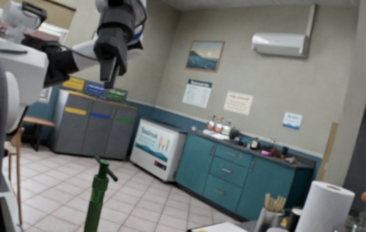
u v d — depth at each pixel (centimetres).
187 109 526.9
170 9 571.2
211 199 386.7
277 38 391.3
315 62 366.2
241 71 454.6
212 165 396.2
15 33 72.8
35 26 77.1
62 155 436.3
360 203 155.8
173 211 338.1
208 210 374.8
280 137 387.6
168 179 441.3
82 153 458.2
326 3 357.6
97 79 502.7
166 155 446.1
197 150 420.7
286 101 390.0
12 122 27.2
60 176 340.7
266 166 337.4
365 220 52.3
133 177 436.4
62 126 427.0
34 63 77.0
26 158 362.3
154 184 430.8
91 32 475.6
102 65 59.9
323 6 366.0
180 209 351.6
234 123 447.8
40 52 81.5
